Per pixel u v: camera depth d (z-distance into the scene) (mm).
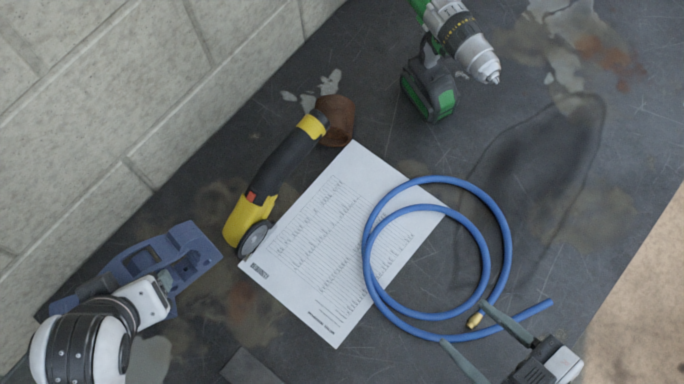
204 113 881
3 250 711
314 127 780
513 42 971
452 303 815
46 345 435
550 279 822
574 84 936
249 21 828
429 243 849
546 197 868
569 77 941
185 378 794
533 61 955
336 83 957
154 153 840
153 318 558
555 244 841
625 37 966
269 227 831
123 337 464
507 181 880
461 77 950
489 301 800
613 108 917
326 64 971
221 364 799
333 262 843
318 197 882
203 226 874
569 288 817
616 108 917
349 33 992
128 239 872
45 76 599
